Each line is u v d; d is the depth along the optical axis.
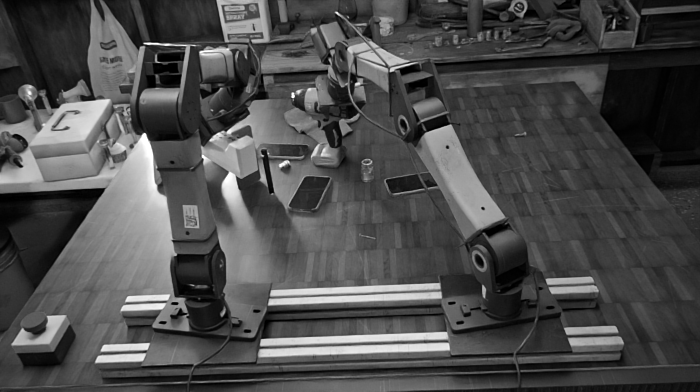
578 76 2.062
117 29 2.502
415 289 1.034
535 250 1.162
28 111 2.405
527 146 1.512
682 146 2.985
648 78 2.773
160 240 1.281
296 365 0.941
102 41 2.523
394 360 0.934
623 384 0.889
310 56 2.136
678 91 2.810
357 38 1.130
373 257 1.179
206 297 0.935
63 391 0.954
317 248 1.217
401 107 0.961
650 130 2.886
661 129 2.832
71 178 1.901
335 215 1.313
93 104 2.064
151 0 2.587
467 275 1.046
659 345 0.942
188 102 0.812
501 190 1.349
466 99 1.779
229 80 1.002
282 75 2.093
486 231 0.961
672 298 1.026
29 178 1.926
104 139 1.896
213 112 1.155
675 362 0.912
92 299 1.134
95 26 2.501
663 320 0.985
